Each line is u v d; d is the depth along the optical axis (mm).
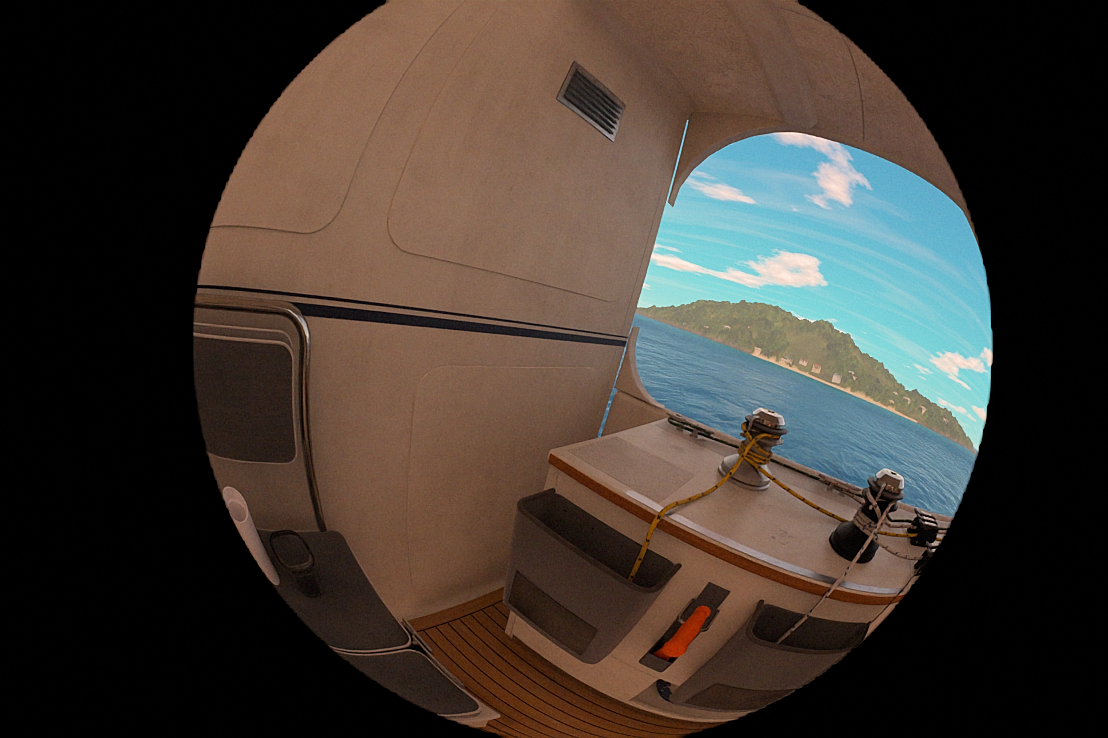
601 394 1318
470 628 865
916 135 455
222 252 252
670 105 1096
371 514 666
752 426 800
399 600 768
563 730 422
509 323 876
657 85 1000
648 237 1246
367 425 628
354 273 528
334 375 543
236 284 311
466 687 553
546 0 533
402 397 688
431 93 495
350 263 515
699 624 409
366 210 505
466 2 396
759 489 743
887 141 665
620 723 492
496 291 813
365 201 496
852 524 495
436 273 674
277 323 416
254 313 365
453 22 418
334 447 566
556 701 599
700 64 850
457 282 722
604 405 1360
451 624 848
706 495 673
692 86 1015
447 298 714
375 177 492
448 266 691
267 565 199
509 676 681
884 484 436
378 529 687
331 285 496
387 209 539
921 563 262
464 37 466
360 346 579
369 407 625
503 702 532
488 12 458
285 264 402
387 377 647
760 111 1000
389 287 598
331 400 547
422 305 671
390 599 736
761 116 1032
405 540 766
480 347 826
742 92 926
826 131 887
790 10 321
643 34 763
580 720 502
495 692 576
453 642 761
